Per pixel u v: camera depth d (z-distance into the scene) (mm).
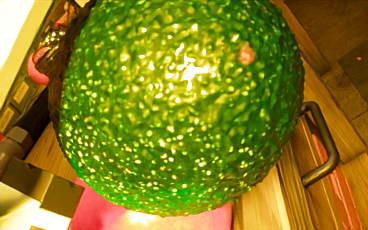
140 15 108
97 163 123
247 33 104
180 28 104
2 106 100
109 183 127
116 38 110
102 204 220
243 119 107
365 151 1250
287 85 112
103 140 116
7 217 120
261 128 111
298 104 121
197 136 108
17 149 663
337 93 1878
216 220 230
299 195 291
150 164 114
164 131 108
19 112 904
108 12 115
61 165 542
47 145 640
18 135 672
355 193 1177
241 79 104
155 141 110
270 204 257
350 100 1792
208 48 102
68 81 120
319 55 1985
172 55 103
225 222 238
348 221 980
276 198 257
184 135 108
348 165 1259
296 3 2711
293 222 250
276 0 1858
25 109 917
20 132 676
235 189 126
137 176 119
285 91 112
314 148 552
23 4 95
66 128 126
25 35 99
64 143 133
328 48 2147
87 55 115
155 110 106
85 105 116
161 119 107
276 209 251
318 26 2349
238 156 113
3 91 99
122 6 113
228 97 104
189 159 112
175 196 123
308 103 475
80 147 125
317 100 1169
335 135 1225
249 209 266
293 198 275
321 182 479
